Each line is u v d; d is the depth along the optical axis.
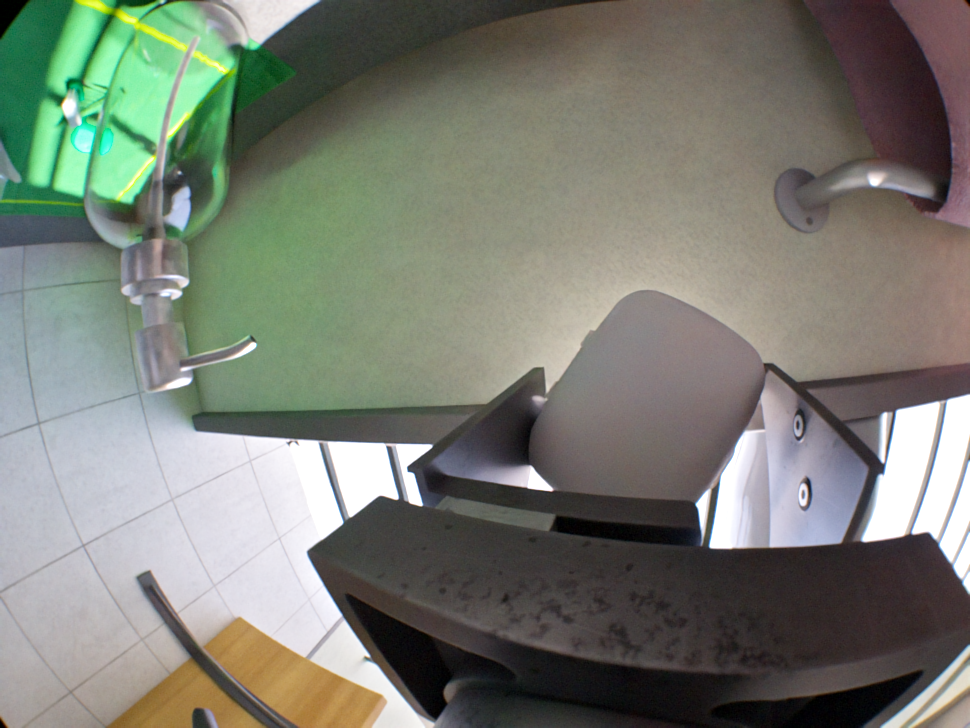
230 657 0.263
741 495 0.220
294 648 0.422
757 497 0.200
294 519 0.506
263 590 0.405
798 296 0.156
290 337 0.275
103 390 0.221
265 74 0.127
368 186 0.223
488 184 0.199
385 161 0.215
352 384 0.263
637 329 0.106
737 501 0.226
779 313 0.163
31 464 0.114
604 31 0.149
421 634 0.061
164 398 0.308
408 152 0.208
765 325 0.167
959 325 0.097
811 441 0.056
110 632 0.146
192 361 0.100
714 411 0.090
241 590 0.366
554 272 0.200
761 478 0.199
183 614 0.260
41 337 0.137
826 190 0.107
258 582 0.401
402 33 0.131
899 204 0.107
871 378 0.137
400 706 0.643
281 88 0.147
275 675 0.256
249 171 0.257
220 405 0.342
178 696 0.169
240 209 0.269
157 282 0.087
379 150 0.214
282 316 0.274
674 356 0.098
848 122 0.107
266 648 0.296
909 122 0.066
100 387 0.217
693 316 0.100
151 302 0.088
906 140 0.073
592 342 0.113
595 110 0.168
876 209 0.118
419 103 0.197
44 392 0.141
